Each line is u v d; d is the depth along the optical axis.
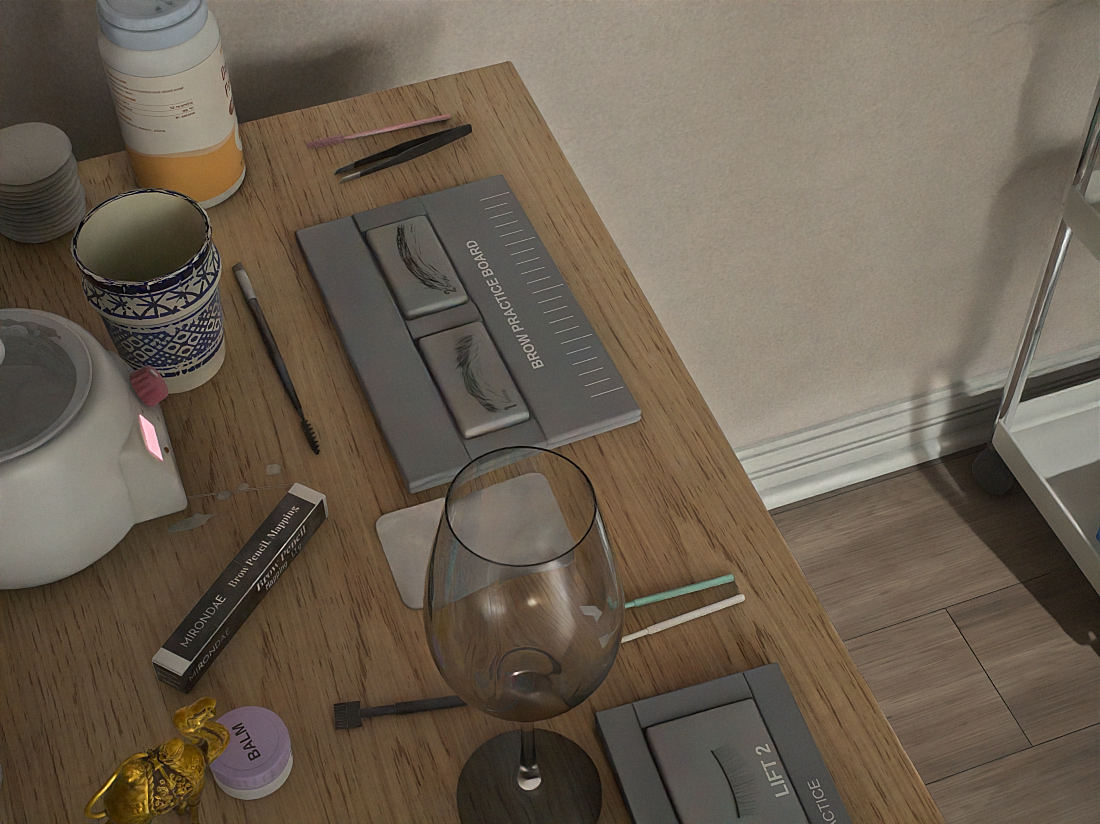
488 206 1.040
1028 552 1.850
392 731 0.806
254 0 1.200
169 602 0.857
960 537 1.864
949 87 1.529
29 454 0.801
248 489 0.905
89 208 1.057
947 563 1.841
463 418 0.920
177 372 0.935
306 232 1.026
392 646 0.838
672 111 1.427
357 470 0.913
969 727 1.705
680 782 0.770
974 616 1.794
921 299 1.754
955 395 1.899
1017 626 1.785
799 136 1.506
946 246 1.702
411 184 1.069
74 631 0.846
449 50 1.295
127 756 0.799
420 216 1.030
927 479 1.919
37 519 0.814
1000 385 1.913
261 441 0.928
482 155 1.087
